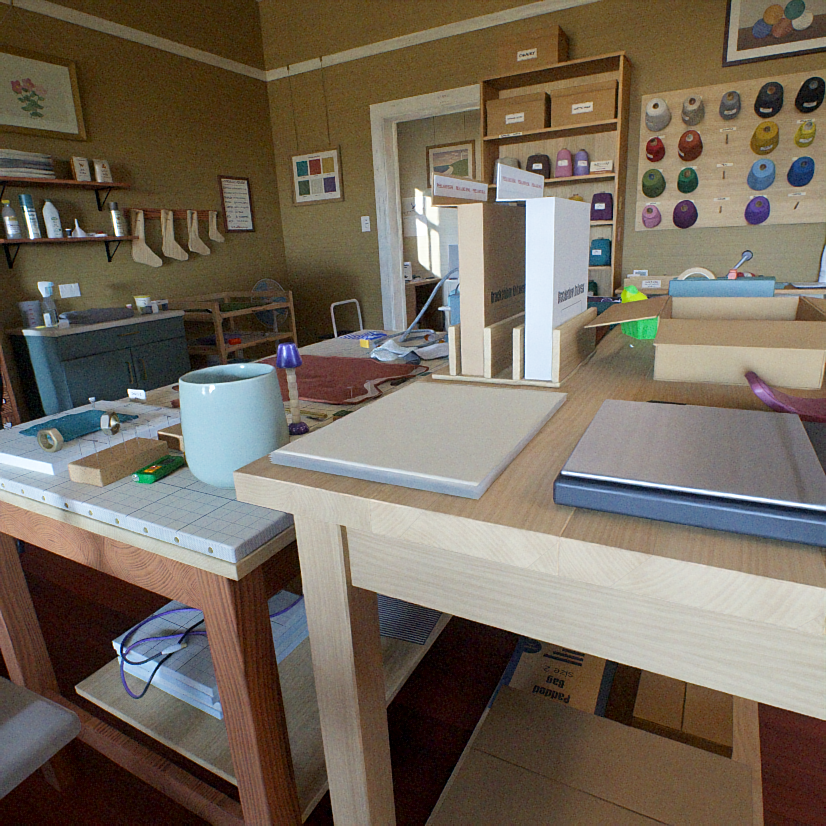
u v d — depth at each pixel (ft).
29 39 9.803
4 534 3.489
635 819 2.487
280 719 2.582
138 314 11.135
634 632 1.565
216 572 2.165
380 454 1.916
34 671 3.728
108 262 11.570
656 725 3.156
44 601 6.277
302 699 3.558
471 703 4.595
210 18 13.145
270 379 2.520
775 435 1.681
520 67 10.919
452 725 4.392
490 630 5.454
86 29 10.659
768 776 3.806
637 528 1.427
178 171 12.828
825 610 1.152
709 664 1.485
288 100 14.780
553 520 1.492
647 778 2.677
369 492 1.724
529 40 10.706
